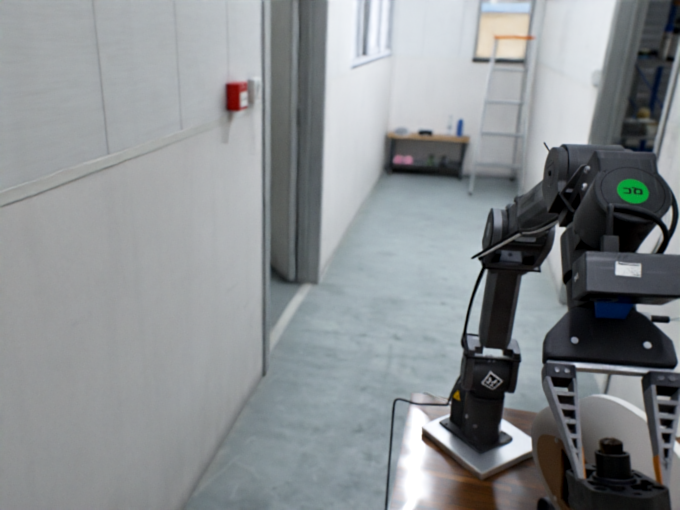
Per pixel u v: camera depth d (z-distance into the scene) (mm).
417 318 3596
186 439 2094
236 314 2468
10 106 1124
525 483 1014
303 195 3828
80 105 1323
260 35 2416
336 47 3855
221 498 2198
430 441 1102
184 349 1993
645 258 473
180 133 1797
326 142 3850
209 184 2054
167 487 1984
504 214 876
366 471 2352
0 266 1138
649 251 2344
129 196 1554
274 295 3829
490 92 6886
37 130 1198
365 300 3806
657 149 2351
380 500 2215
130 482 1731
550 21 5936
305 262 3960
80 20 1298
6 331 1172
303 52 3548
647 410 516
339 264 4367
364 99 5203
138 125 1564
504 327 994
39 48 1184
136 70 1531
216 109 2051
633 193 512
